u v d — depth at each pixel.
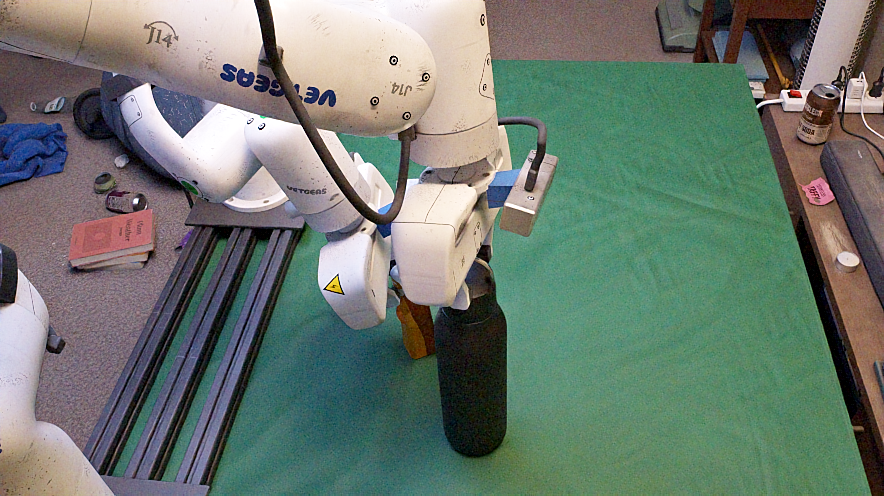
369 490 0.824
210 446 0.839
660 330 0.956
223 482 0.840
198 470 0.818
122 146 2.642
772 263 1.026
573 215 1.117
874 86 1.647
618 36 2.975
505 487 0.817
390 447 0.860
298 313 1.012
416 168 1.218
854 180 1.429
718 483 0.805
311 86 0.435
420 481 0.828
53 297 2.136
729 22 2.801
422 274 0.567
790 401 0.871
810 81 1.965
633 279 1.021
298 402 0.911
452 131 0.564
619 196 1.142
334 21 0.430
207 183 0.726
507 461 0.839
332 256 0.770
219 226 1.097
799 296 0.982
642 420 0.866
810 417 0.854
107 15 0.403
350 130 0.468
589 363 0.927
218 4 0.412
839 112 1.677
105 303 2.108
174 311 0.991
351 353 0.959
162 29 0.416
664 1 3.009
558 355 0.938
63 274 2.201
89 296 2.131
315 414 0.897
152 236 2.202
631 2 3.168
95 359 1.967
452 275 0.567
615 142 1.236
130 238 2.175
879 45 2.173
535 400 0.894
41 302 0.624
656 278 1.019
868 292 1.306
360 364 0.946
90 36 0.406
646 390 0.894
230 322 1.008
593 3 3.179
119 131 2.341
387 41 0.451
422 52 0.469
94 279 2.178
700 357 0.923
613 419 0.869
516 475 0.826
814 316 0.957
